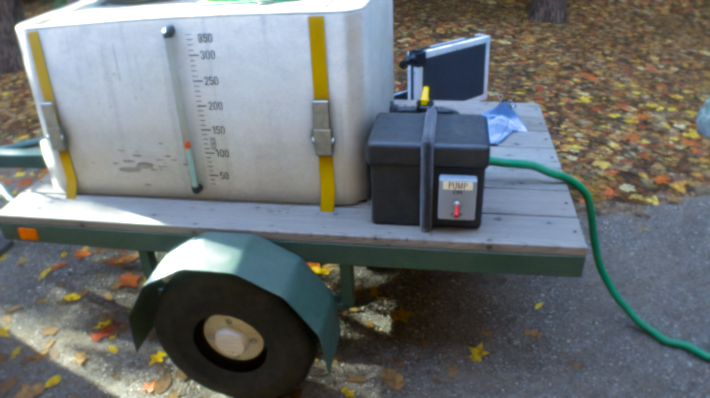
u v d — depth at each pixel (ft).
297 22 4.376
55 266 7.347
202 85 4.775
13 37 16.760
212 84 4.755
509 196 5.190
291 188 5.152
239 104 4.812
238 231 4.890
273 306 4.573
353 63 4.525
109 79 4.882
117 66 4.806
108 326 6.267
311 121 4.787
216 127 4.957
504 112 6.805
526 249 4.520
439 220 4.731
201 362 5.073
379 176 4.614
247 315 4.654
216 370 5.100
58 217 5.197
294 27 4.400
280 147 4.959
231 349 4.928
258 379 5.047
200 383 5.228
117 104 4.998
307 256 4.893
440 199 4.482
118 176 5.401
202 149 5.095
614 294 5.848
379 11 5.237
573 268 4.527
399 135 4.551
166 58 4.699
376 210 4.780
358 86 4.642
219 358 5.536
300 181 5.100
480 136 4.476
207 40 4.563
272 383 5.017
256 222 4.973
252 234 4.805
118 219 5.117
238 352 4.936
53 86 5.007
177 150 5.143
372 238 4.703
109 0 5.220
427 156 4.368
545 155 5.922
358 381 5.469
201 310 4.724
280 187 5.165
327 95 4.637
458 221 4.707
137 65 4.772
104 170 5.393
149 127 5.067
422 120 4.815
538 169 5.283
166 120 5.003
